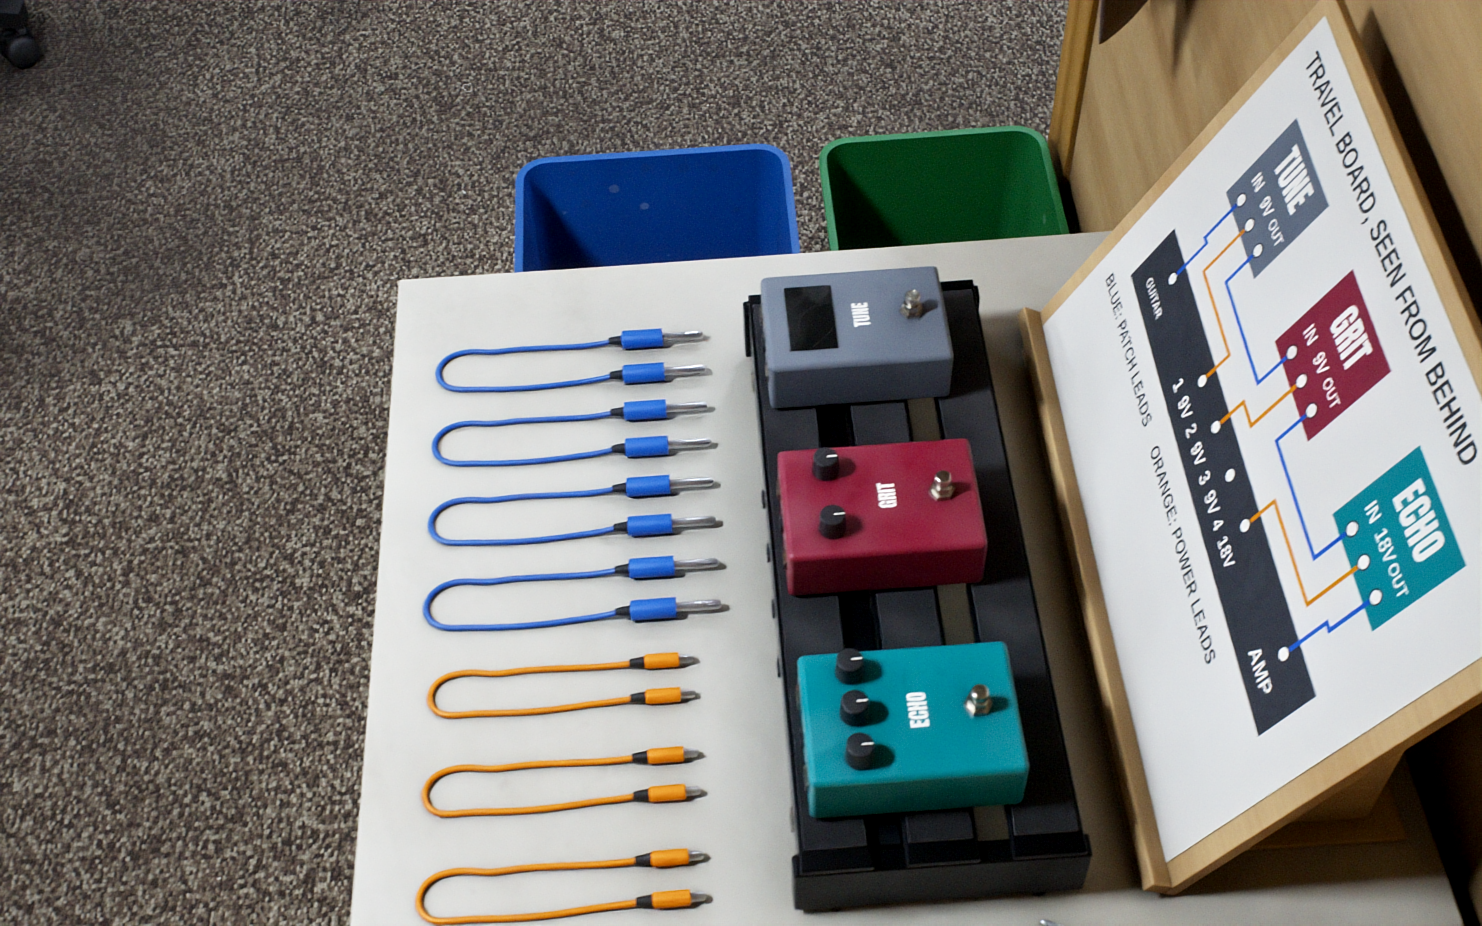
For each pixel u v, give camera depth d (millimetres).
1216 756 1007
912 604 1080
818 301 1169
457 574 1176
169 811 1937
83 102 2637
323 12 2753
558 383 1269
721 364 1282
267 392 2293
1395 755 900
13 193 2524
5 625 2088
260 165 2550
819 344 1147
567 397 1266
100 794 1952
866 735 958
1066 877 1009
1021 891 1021
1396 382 944
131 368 2323
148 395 2295
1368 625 923
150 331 2362
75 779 1964
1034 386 1244
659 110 2603
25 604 2105
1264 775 968
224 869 1895
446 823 1067
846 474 1084
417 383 1278
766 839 1055
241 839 1915
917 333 1152
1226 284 1094
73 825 1931
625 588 1166
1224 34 1390
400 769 1090
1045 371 1247
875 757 966
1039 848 984
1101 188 1838
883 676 997
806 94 2617
